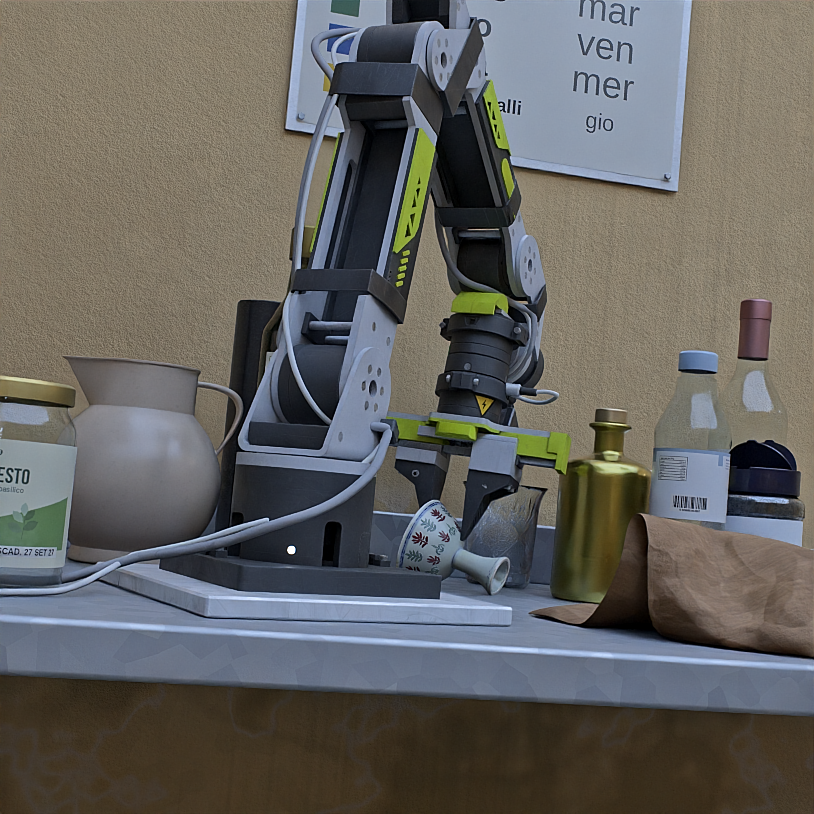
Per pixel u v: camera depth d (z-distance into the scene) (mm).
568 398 1303
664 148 1338
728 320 1353
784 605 745
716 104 1364
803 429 1369
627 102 1330
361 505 781
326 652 634
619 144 1326
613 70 1328
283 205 1240
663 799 1305
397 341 1261
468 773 1255
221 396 1214
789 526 1011
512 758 1267
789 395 1367
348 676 636
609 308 1320
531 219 1303
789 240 1377
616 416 1063
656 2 1345
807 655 735
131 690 1179
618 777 1294
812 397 1374
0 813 1145
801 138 1387
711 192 1356
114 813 1169
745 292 1360
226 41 1234
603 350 1316
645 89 1336
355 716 1230
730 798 1324
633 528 791
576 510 1041
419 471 1055
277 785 1208
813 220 1386
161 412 982
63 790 1159
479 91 971
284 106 1245
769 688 694
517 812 1266
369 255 882
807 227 1383
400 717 1241
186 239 1214
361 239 890
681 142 1351
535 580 1239
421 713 1247
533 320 1092
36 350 1174
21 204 1178
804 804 1345
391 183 898
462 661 651
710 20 1367
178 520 968
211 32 1231
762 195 1372
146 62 1214
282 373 814
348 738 1227
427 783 1244
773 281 1369
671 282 1339
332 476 765
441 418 1048
